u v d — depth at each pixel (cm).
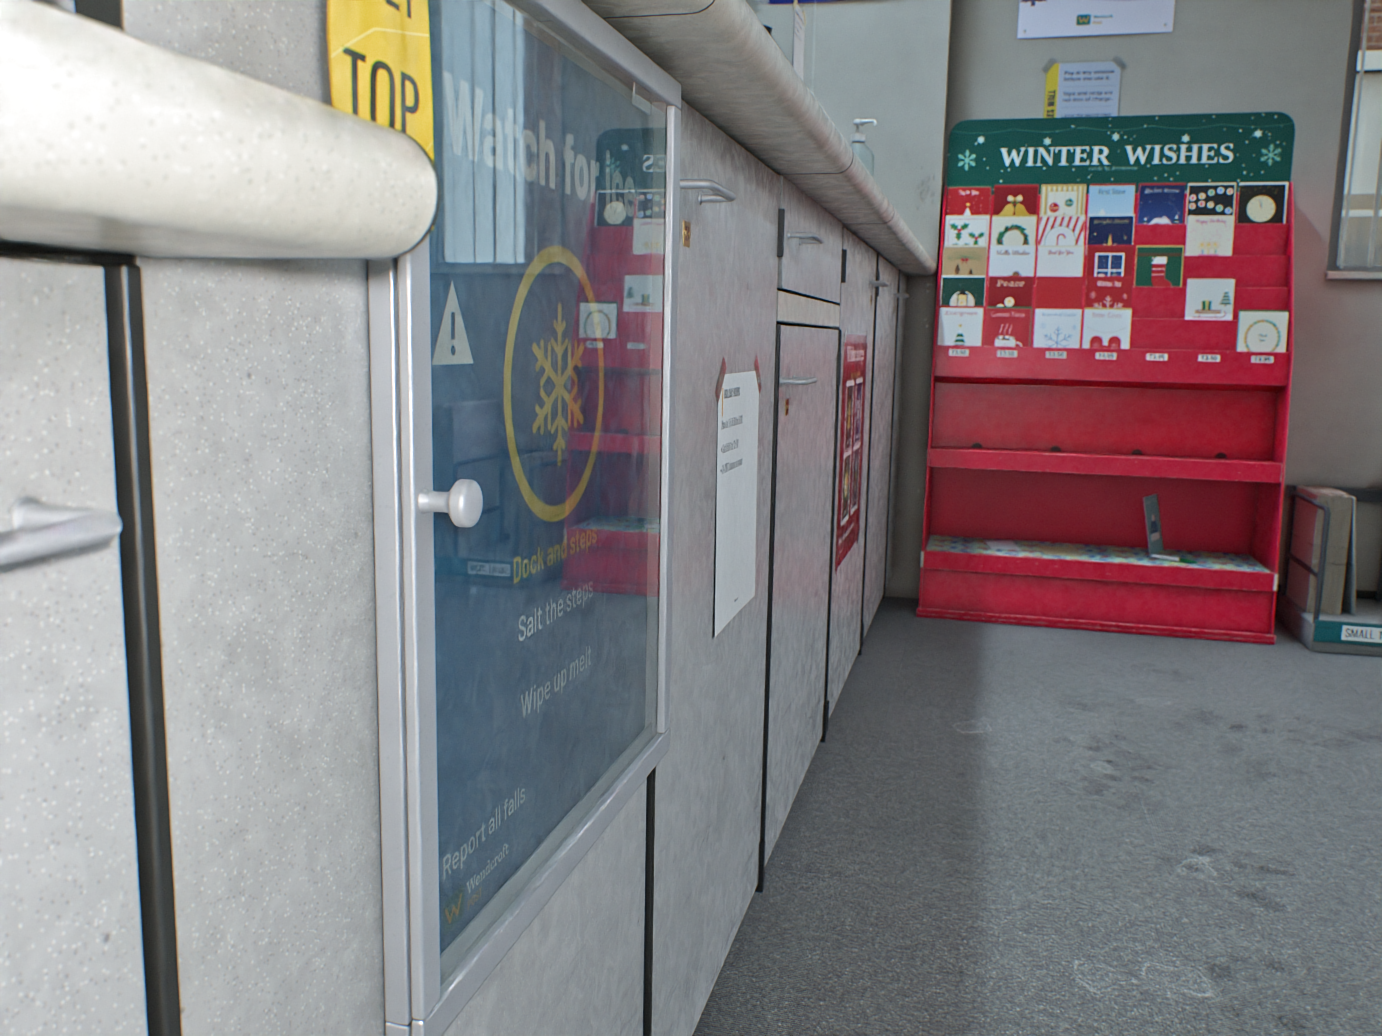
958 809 207.7
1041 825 201.5
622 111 82.1
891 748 238.1
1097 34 352.8
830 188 158.5
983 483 375.3
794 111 107.0
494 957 64.0
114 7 36.2
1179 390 343.4
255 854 45.4
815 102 112.8
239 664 43.7
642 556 93.4
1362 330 346.7
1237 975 154.6
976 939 162.5
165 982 39.9
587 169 75.9
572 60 73.0
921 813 205.6
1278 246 336.1
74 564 35.4
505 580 66.6
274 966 47.1
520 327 66.6
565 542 75.9
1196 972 155.1
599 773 85.8
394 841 54.8
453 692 60.8
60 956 35.8
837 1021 142.3
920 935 163.3
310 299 46.9
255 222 28.4
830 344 199.1
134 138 23.1
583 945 86.0
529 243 67.2
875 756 233.4
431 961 56.4
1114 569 337.7
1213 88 347.4
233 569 43.0
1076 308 341.2
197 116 24.8
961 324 349.0
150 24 37.3
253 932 45.6
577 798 81.2
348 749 51.8
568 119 72.1
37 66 20.6
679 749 111.3
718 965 135.6
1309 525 338.0
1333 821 205.7
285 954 47.8
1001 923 167.2
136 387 36.9
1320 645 320.6
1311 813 209.1
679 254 101.0
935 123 355.5
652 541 95.2
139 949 39.3
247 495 43.6
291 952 48.2
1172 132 342.9
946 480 378.1
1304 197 345.5
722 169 114.7
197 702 41.5
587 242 76.7
